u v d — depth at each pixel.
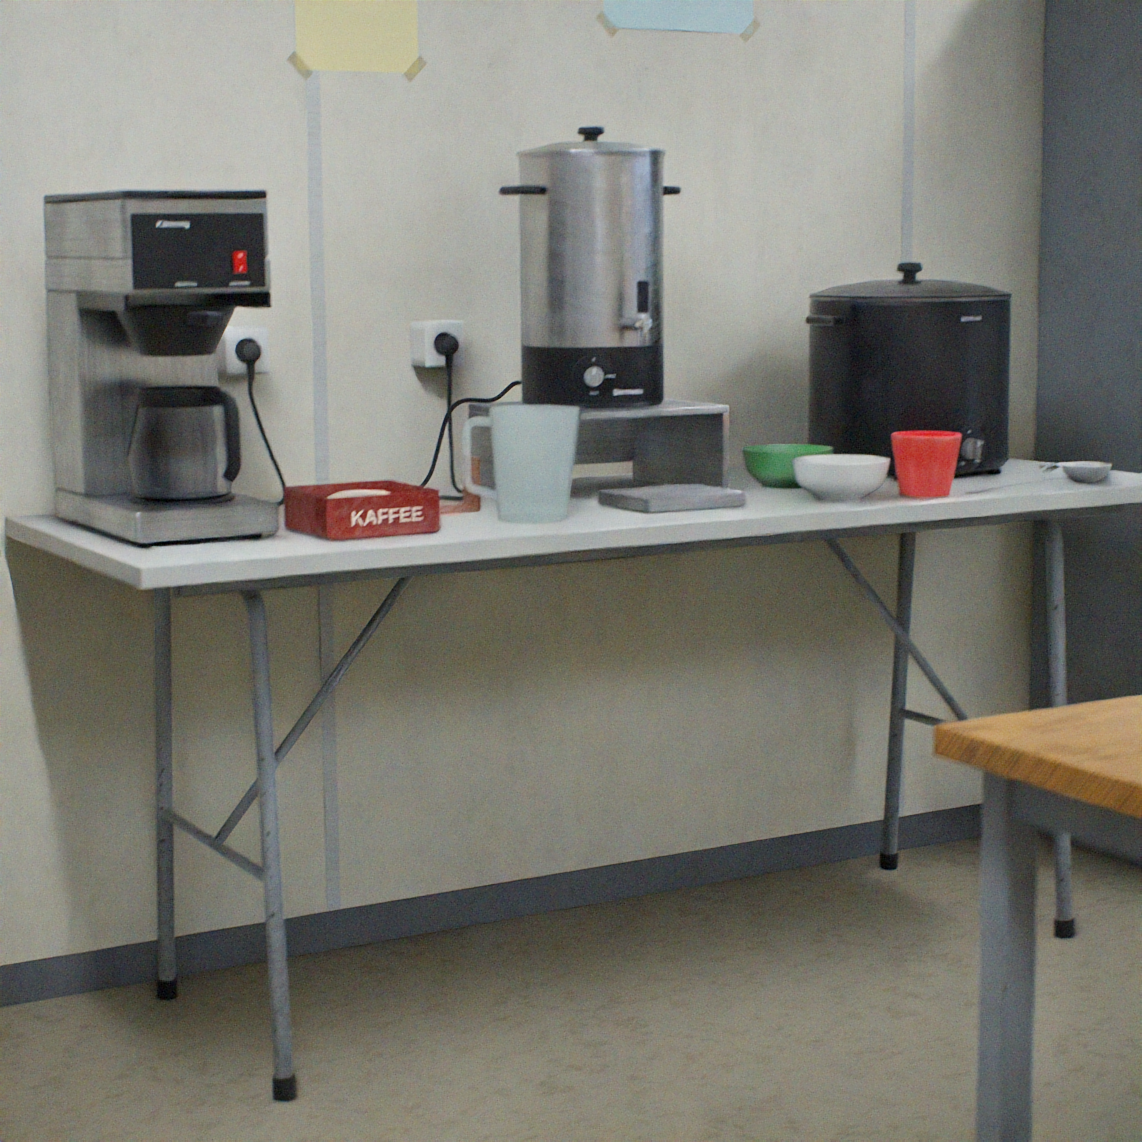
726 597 4.040
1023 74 4.217
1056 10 4.182
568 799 3.931
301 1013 3.433
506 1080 3.153
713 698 4.054
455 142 3.663
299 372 3.582
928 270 4.167
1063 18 4.168
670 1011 3.427
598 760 3.951
